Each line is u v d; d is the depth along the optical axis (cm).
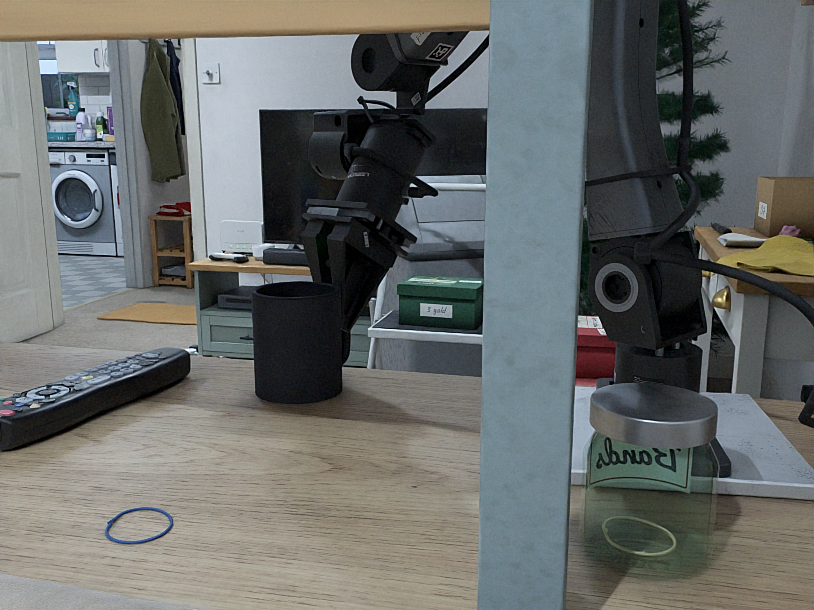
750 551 48.0
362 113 80.9
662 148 63.1
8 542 49.0
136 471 59.0
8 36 41.6
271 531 50.1
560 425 35.6
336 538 49.3
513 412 36.0
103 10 40.0
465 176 270.2
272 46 355.0
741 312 138.8
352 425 68.1
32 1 40.8
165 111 515.6
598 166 61.8
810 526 51.1
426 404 73.4
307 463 60.4
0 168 371.2
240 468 59.5
